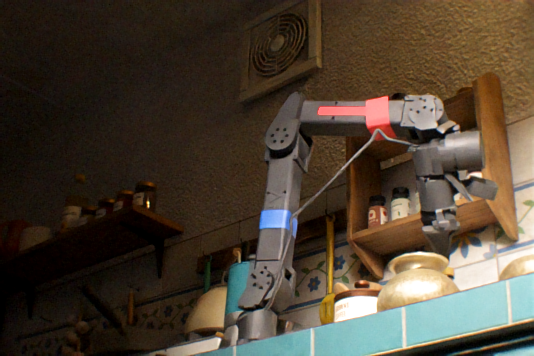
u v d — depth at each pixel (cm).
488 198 133.7
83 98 327.8
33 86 321.1
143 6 276.5
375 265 192.4
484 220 176.8
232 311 143.4
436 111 136.3
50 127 342.4
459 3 211.3
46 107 333.1
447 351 106.7
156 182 273.7
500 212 168.5
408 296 113.3
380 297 117.2
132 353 187.3
